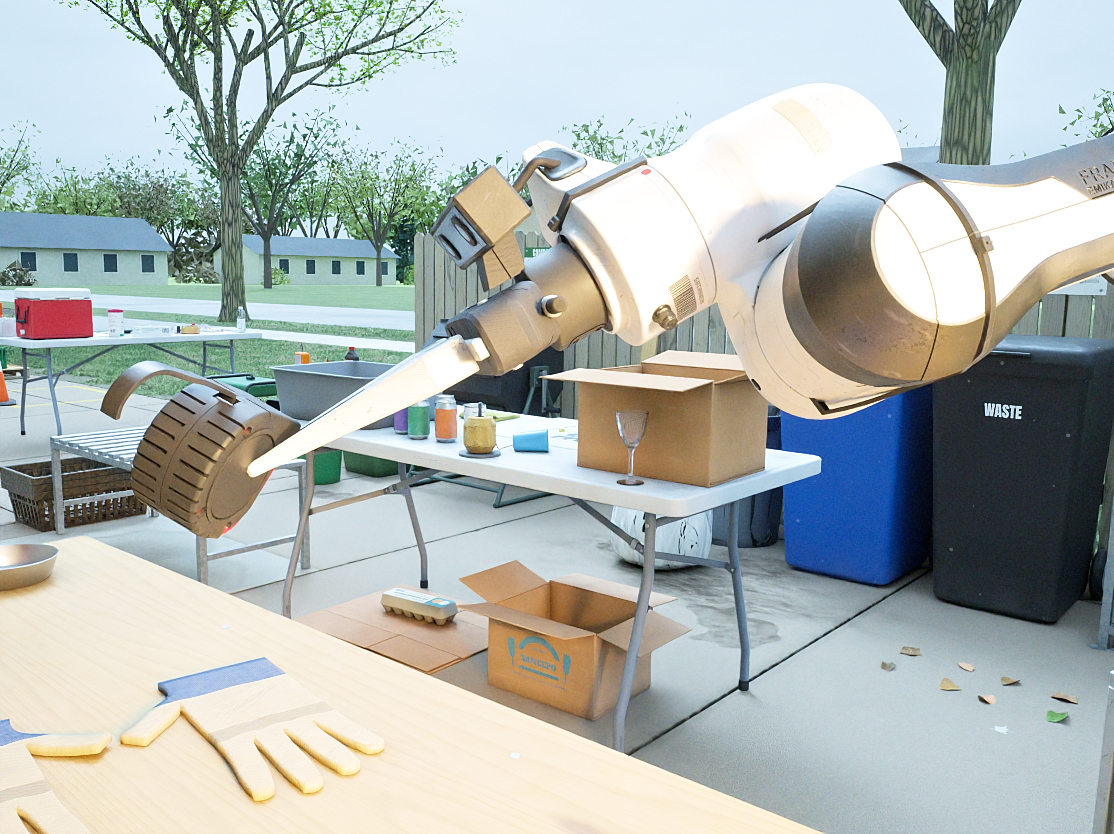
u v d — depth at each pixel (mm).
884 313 414
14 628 977
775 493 4550
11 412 8350
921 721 2779
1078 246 439
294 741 751
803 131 510
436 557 4313
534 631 2849
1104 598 3317
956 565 3732
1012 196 435
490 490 5289
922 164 440
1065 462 3409
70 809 652
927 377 430
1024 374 3424
